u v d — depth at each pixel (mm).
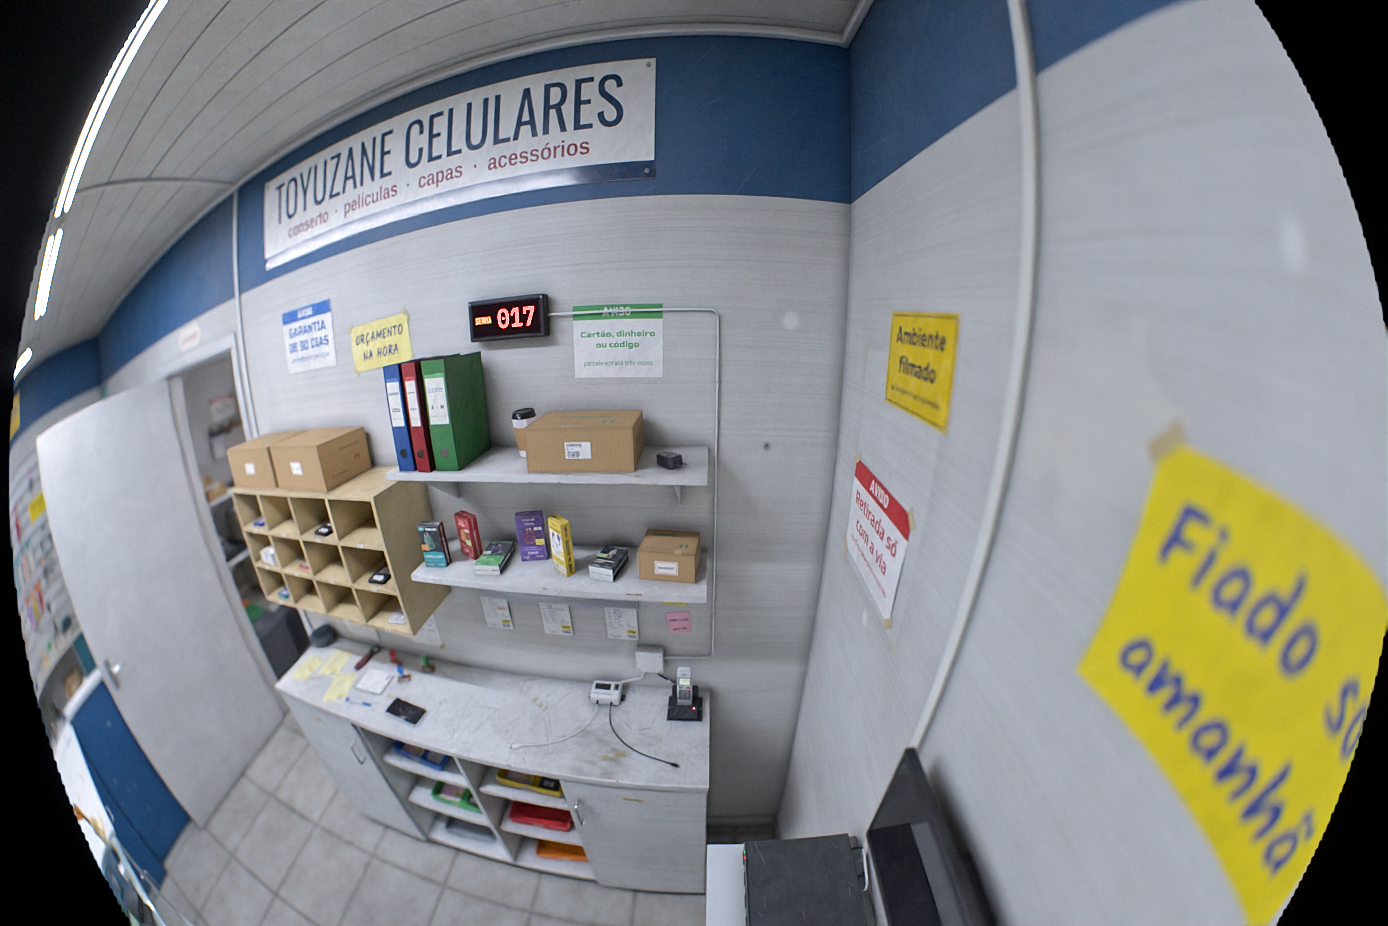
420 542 1008
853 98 774
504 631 1312
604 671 1352
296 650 2183
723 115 823
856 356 917
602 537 1182
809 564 1199
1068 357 299
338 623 1365
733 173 871
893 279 692
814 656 1244
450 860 1339
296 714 1102
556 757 1079
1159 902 106
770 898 602
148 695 732
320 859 1091
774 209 897
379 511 923
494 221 904
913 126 536
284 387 1035
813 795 1114
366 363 1014
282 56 398
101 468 588
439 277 946
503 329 959
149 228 560
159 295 854
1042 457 344
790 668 1331
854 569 925
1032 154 288
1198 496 163
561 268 947
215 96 342
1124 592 228
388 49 576
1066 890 206
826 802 981
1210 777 109
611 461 897
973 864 353
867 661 809
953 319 502
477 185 867
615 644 1310
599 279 957
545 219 906
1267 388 101
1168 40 91
